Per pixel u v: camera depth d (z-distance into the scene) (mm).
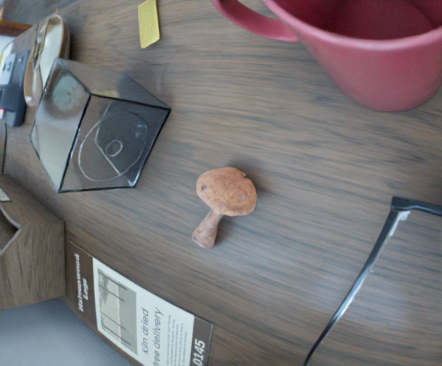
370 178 156
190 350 228
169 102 230
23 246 276
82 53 303
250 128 195
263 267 193
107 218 277
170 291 237
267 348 192
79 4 319
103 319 295
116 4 271
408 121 143
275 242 188
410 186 144
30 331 287
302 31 78
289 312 183
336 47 76
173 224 231
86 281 306
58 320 336
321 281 172
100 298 293
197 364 225
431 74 86
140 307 257
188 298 227
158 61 236
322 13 148
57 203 335
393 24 138
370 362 152
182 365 235
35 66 351
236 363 206
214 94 208
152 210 243
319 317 173
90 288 302
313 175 174
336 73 110
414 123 141
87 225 297
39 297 301
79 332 329
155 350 252
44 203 359
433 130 135
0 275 248
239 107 198
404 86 96
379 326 151
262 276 193
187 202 223
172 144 229
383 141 152
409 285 143
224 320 210
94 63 288
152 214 243
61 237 323
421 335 135
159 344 248
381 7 140
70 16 330
